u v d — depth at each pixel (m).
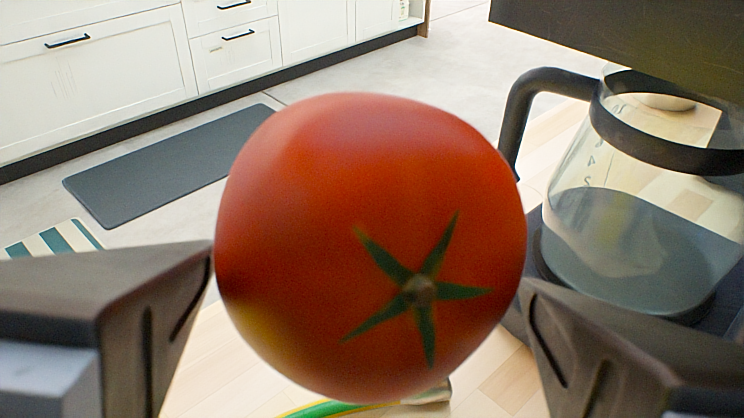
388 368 0.099
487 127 2.498
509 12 0.283
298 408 0.339
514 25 0.284
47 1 1.860
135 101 2.250
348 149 0.090
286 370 0.101
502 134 0.404
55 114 2.053
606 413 0.080
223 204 0.101
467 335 0.103
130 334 0.071
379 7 2.956
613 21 0.246
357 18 2.875
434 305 0.099
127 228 1.909
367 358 0.097
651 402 0.068
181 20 2.218
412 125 0.096
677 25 0.227
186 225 1.926
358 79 2.872
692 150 0.292
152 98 2.289
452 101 2.693
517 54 3.168
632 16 0.239
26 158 2.115
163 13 2.154
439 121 0.100
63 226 1.898
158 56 2.228
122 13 2.046
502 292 0.103
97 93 2.126
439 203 0.094
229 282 0.098
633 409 0.072
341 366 0.097
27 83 1.936
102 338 0.063
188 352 0.386
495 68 3.009
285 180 0.090
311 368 0.098
